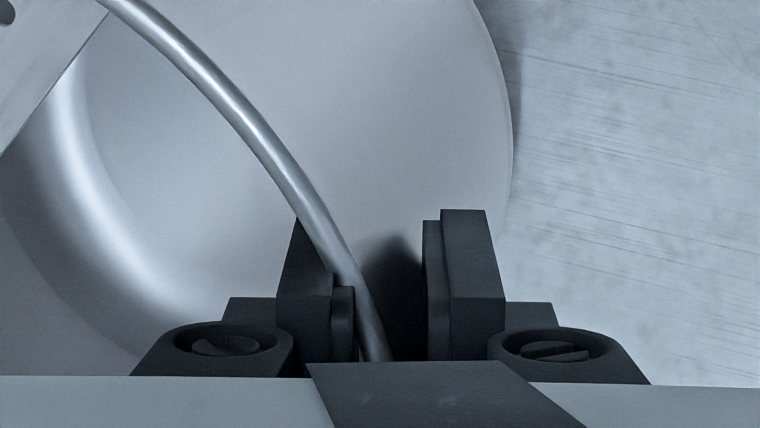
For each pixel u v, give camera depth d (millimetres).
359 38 202
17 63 200
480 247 167
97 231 312
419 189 196
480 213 182
